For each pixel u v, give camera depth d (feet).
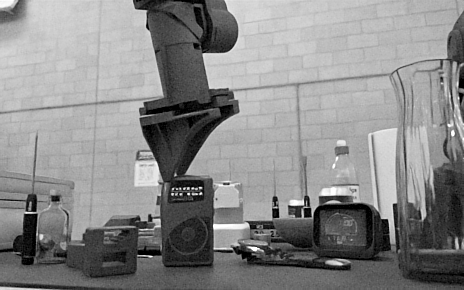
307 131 18.495
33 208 1.695
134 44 21.890
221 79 20.139
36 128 22.572
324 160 18.051
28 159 22.328
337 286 1.052
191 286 1.084
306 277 1.212
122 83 21.632
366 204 1.709
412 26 18.119
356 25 18.816
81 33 22.975
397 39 18.193
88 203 20.818
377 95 17.969
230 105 1.509
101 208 20.568
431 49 17.713
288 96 19.047
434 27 17.850
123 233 1.392
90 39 22.726
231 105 1.507
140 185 20.226
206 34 1.555
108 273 1.309
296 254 1.909
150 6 1.422
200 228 1.540
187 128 1.411
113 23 22.514
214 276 1.256
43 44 23.568
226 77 20.099
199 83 1.440
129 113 21.179
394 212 1.899
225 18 1.602
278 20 19.907
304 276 1.232
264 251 1.542
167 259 1.511
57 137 22.087
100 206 20.604
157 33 1.420
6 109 23.406
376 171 2.544
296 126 18.676
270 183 18.499
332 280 1.150
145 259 1.795
